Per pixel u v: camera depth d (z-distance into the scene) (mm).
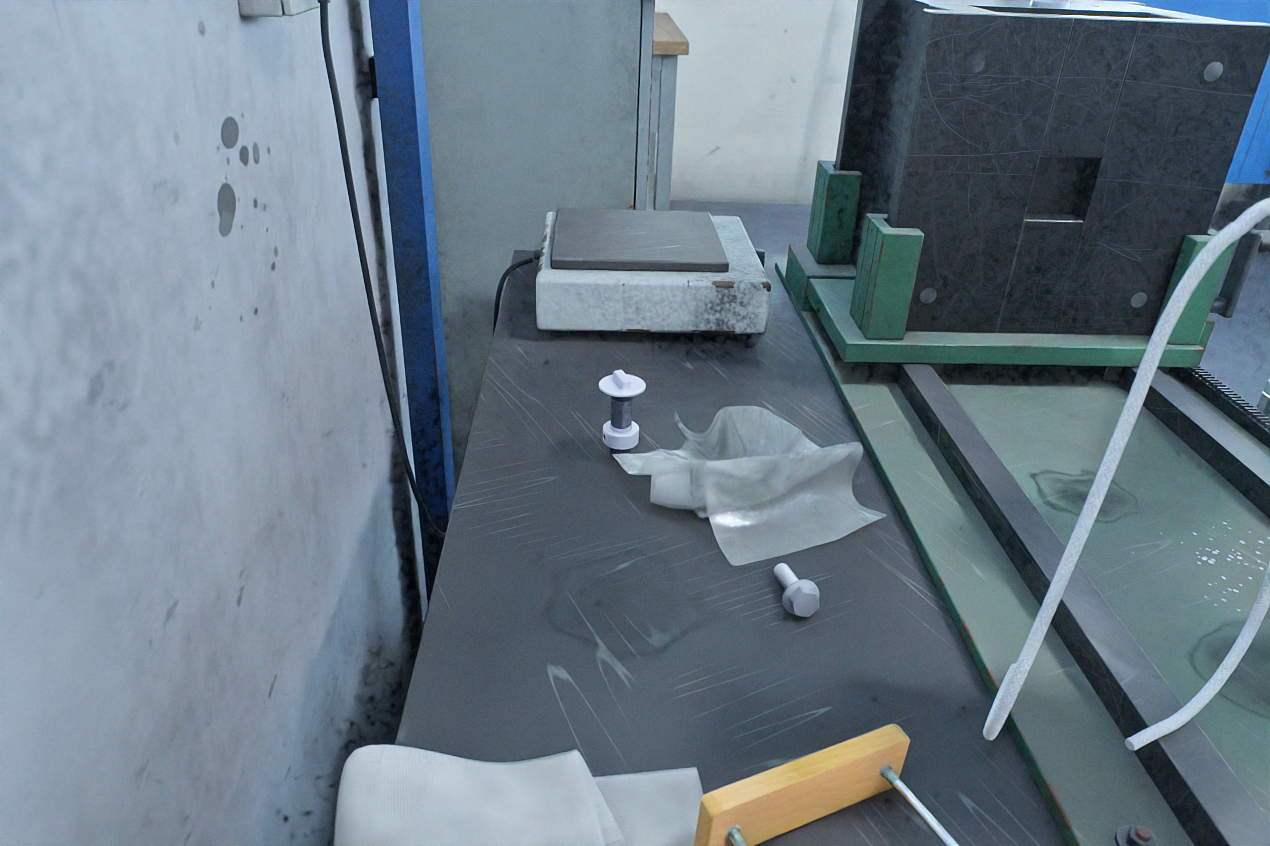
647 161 1514
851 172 1067
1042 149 851
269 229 820
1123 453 828
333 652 1044
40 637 483
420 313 1253
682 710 555
